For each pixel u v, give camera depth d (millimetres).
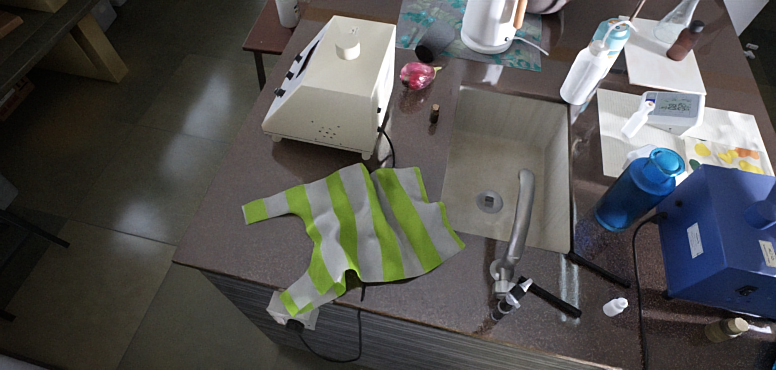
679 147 999
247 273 816
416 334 935
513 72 1138
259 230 868
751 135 1021
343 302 786
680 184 792
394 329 944
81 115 2230
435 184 935
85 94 2317
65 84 2360
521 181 754
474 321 768
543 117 1162
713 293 708
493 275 812
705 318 772
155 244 1818
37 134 2154
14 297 1679
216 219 881
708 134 1022
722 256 643
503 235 1106
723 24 1269
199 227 870
